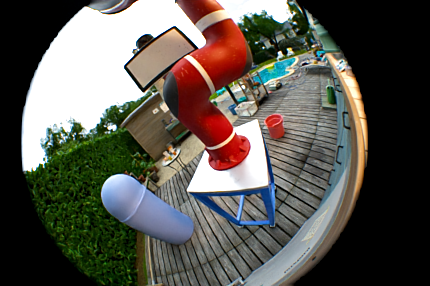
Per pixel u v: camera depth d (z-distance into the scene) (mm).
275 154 1072
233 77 229
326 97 674
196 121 315
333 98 463
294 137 985
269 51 10825
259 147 344
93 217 786
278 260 127
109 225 952
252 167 303
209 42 186
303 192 508
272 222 414
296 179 653
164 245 892
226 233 727
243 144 406
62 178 614
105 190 584
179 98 248
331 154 408
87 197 967
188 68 199
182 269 513
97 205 1039
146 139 3844
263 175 252
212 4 91
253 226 632
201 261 553
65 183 635
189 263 568
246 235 598
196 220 1059
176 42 247
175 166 2685
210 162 460
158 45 248
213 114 329
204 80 213
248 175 290
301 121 1021
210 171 427
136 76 293
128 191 668
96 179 1416
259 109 2177
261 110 2081
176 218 895
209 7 99
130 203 628
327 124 578
